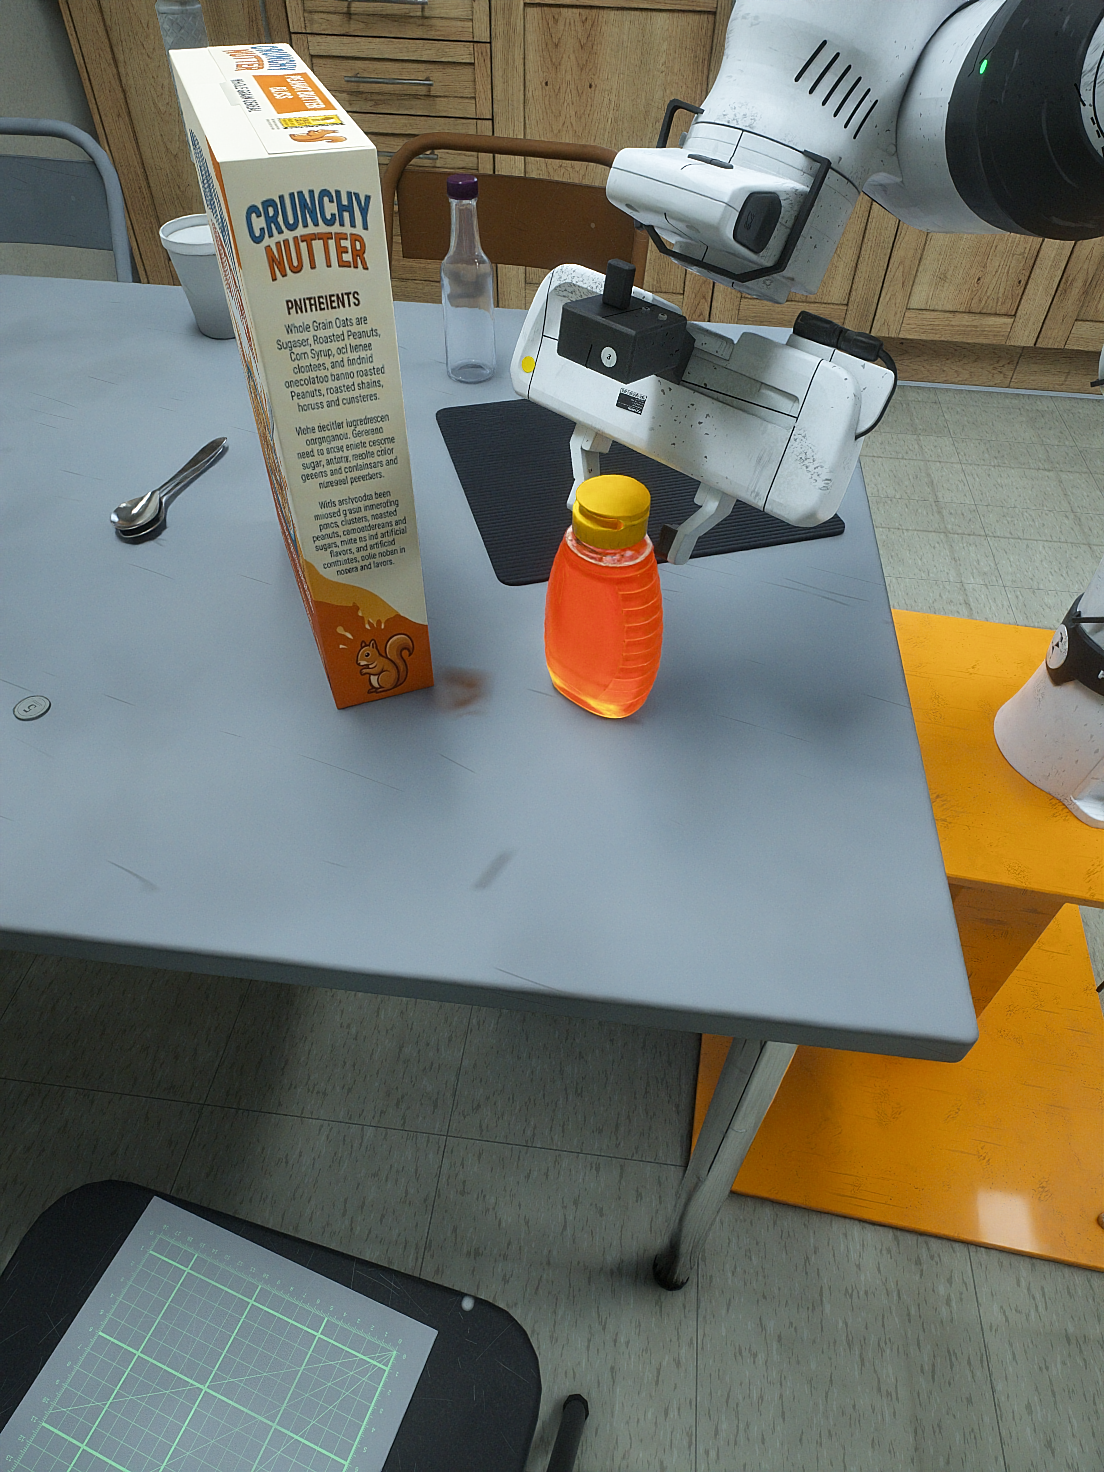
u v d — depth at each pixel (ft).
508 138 4.207
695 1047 3.942
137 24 6.774
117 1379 1.875
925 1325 3.255
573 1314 3.257
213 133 1.255
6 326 3.116
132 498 2.419
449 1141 3.656
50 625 2.064
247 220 1.232
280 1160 3.594
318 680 1.959
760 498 1.505
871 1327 3.248
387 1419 1.838
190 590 2.160
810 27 1.278
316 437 1.476
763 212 1.311
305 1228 3.430
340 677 1.839
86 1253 2.037
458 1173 3.574
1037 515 6.809
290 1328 1.941
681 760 1.822
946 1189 3.530
